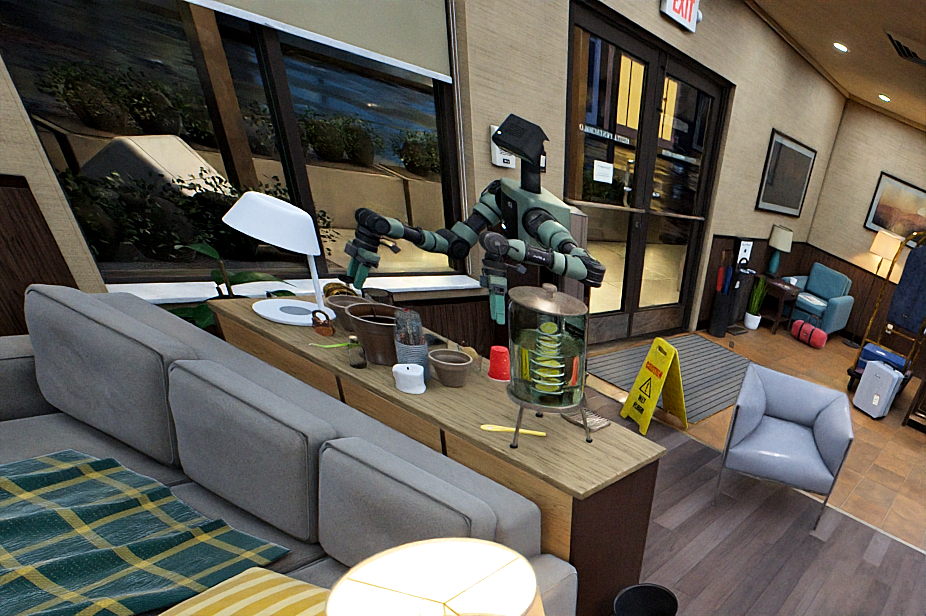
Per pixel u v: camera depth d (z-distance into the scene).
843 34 3.681
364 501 1.310
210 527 1.374
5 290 1.548
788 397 3.173
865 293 6.994
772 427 3.039
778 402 3.170
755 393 2.890
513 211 1.996
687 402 3.955
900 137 6.054
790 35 4.422
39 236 1.558
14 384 1.461
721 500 3.083
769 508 3.197
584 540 1.618
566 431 1.684
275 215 1.464
